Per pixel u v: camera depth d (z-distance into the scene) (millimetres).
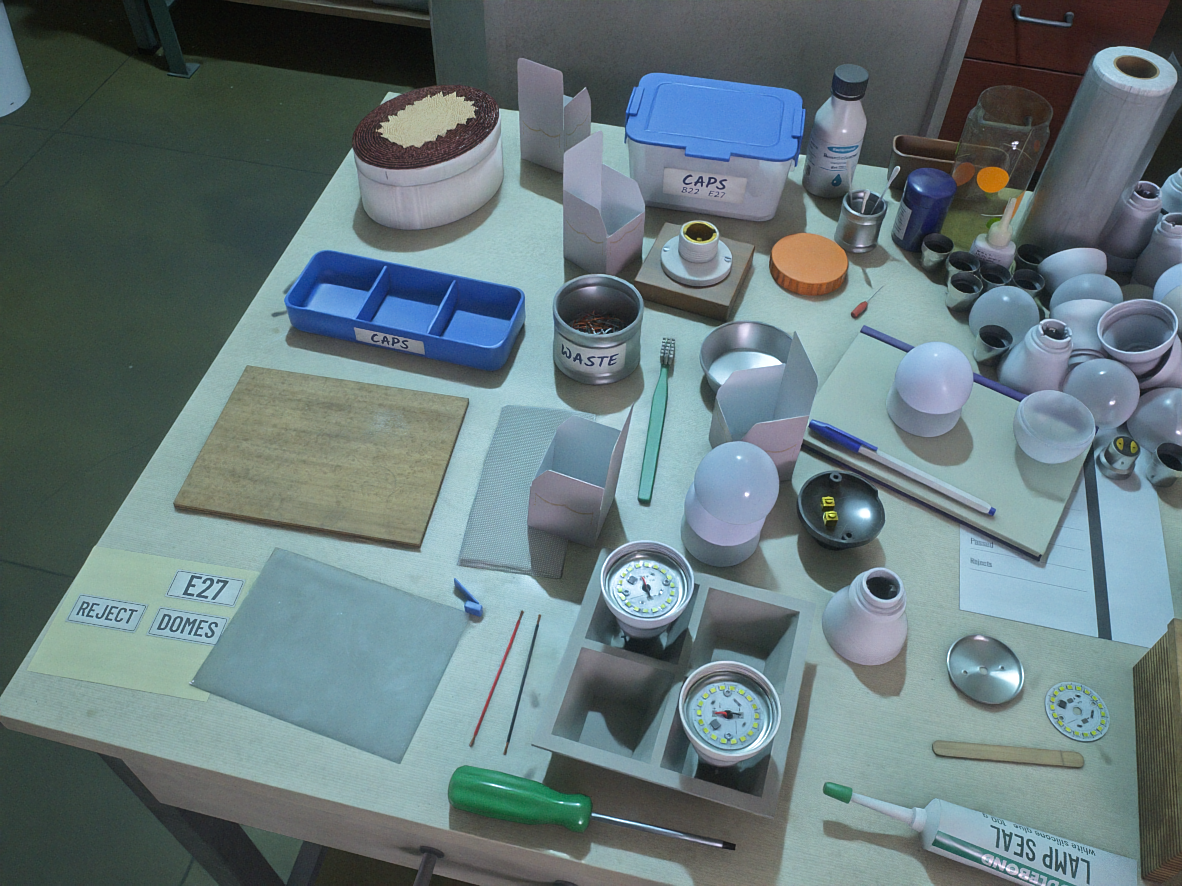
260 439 772
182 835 842
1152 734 619
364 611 688
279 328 855
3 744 1399
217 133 2307
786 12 1419
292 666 661
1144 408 786
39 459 1712
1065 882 574
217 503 734
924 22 1516
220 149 2269
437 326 835
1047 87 1980
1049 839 588
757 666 666
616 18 1335
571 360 809
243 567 707
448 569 710
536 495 696
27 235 2073
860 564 720
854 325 872
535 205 965
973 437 783
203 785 705
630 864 588
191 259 2036
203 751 624
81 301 1954
